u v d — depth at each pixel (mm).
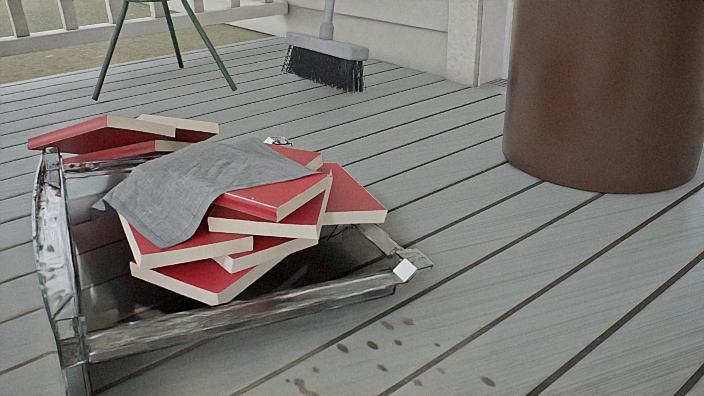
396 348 568
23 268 716
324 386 525
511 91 932
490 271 684
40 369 553
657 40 750
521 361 547
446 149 1033
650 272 672
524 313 612
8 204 880
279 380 533
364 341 579
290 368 547
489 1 1309
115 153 851
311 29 1863
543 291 647
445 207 833
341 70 1341
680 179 862
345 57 1299
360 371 541
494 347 566
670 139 817
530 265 693
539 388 516
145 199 611
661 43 751
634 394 505
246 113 1251
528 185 892
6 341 590
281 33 2003
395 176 933
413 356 557
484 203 841
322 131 1135
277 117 1217
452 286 659
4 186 940
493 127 1129
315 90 1397
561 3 786
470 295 642
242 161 673
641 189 848
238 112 1259
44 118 1263
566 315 606
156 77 1557
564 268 685
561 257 706
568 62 807
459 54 1385
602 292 640
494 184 898
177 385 531
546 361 546
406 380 530
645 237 743
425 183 906
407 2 1497
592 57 784
